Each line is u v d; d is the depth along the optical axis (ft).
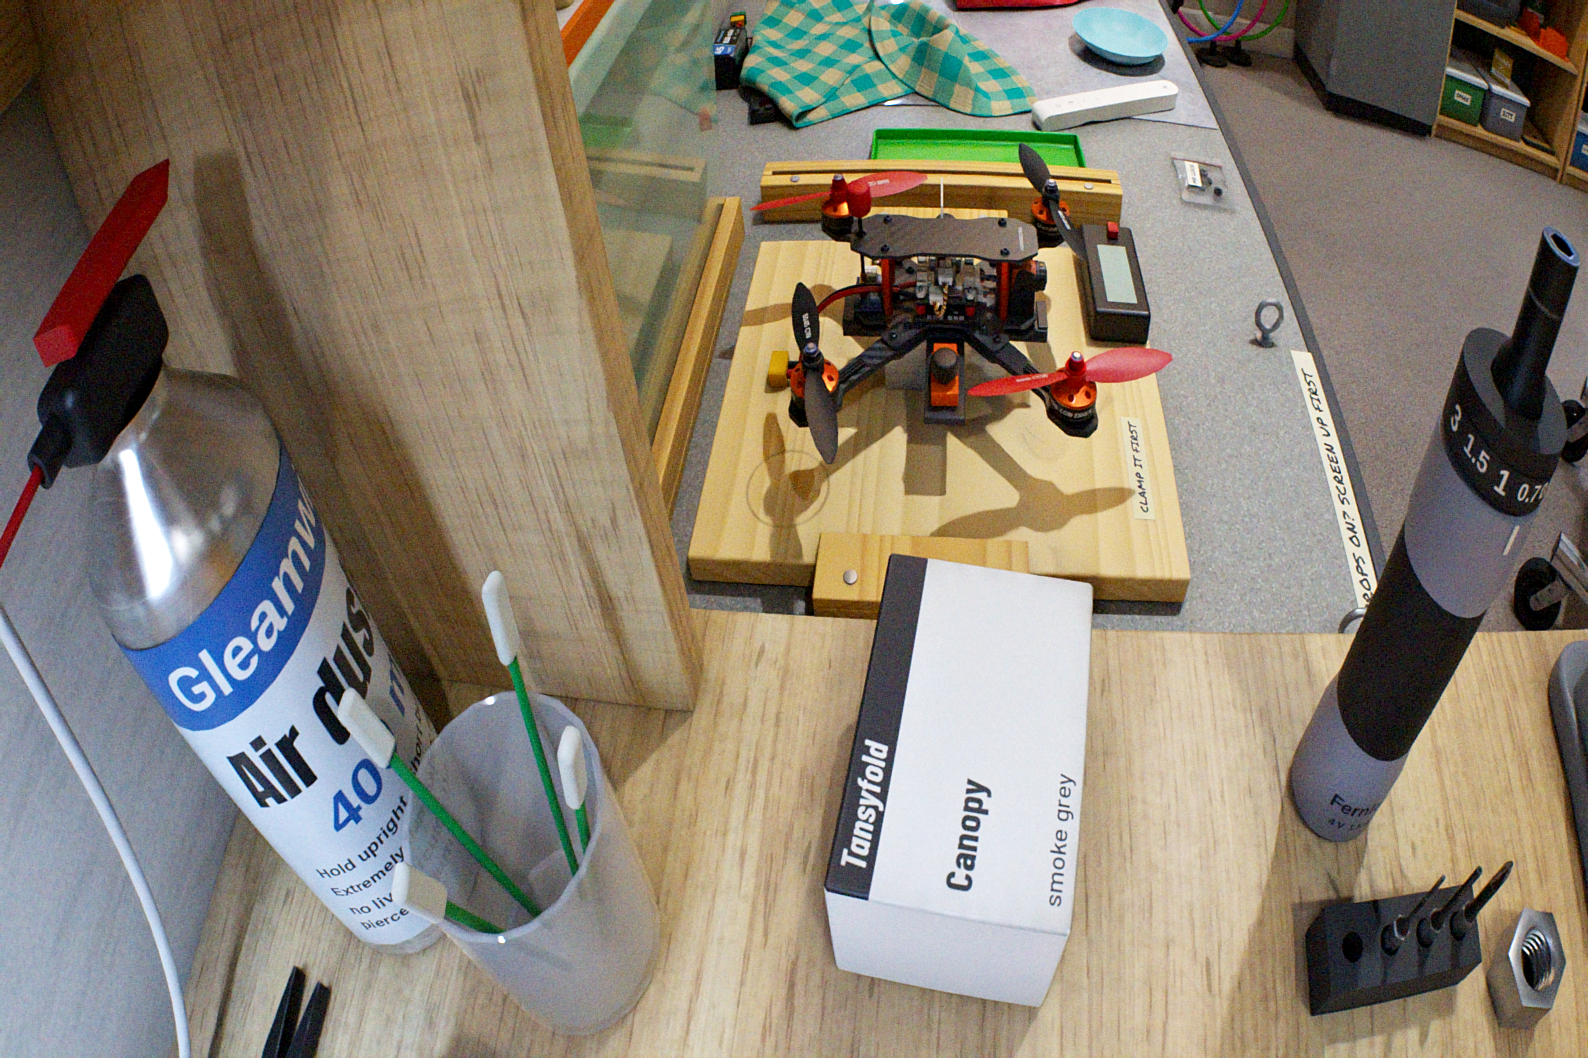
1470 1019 0.616
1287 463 1.688
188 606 0.506
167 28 0.515
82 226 0.663
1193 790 0.853
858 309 1.728
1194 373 1.873
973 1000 0.771
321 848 0.690
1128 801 0.861
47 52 0.517
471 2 0.508
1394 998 0.657
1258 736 0.872
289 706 0.607
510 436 0.761
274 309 0.703
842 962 0.790
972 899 0.665
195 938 0.854
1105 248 1.935
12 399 0.579
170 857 0.825
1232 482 1.680
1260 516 1.620
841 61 2.891
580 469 0.773
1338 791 0.734
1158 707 0.916
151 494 0.486
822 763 0.939
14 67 0.480
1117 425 1.716
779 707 0.985
